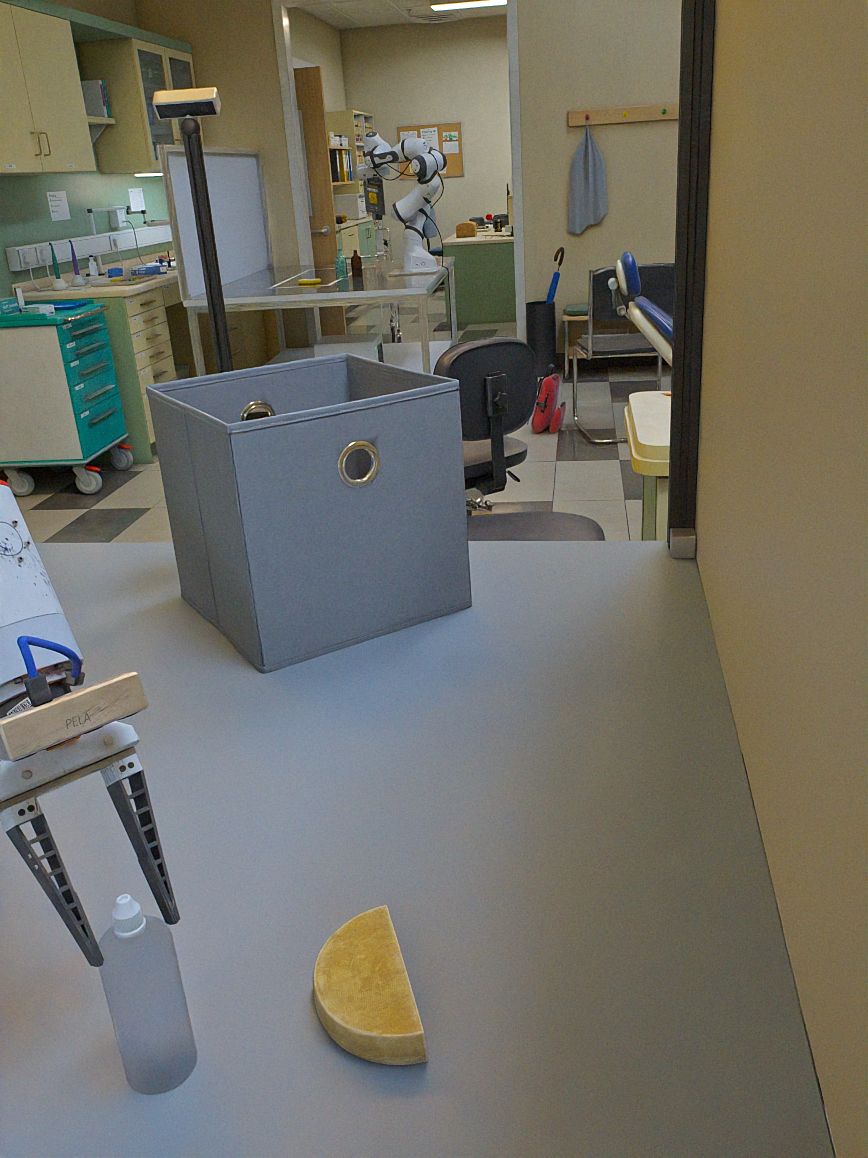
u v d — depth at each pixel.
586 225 6.468
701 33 1.272
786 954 0.751
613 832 0.901
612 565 1.492
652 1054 0.675
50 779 0.633
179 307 6.113
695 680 1.151
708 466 1.331
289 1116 0.648
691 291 1.396
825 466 0.632
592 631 1.288
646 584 1.418
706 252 1.358
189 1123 0.648
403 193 12.375
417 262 5.707
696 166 1.333
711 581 1.292
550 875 0.852
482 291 9.023
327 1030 0.701
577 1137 0.621
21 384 4.512
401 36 11.693
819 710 0.648
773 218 0.825
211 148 5.577
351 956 0.740
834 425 0.607
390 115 12.044
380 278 5.604
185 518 1.353
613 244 6.536
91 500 4.646
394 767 1.022
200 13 6.325
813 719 0.667
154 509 4.455
